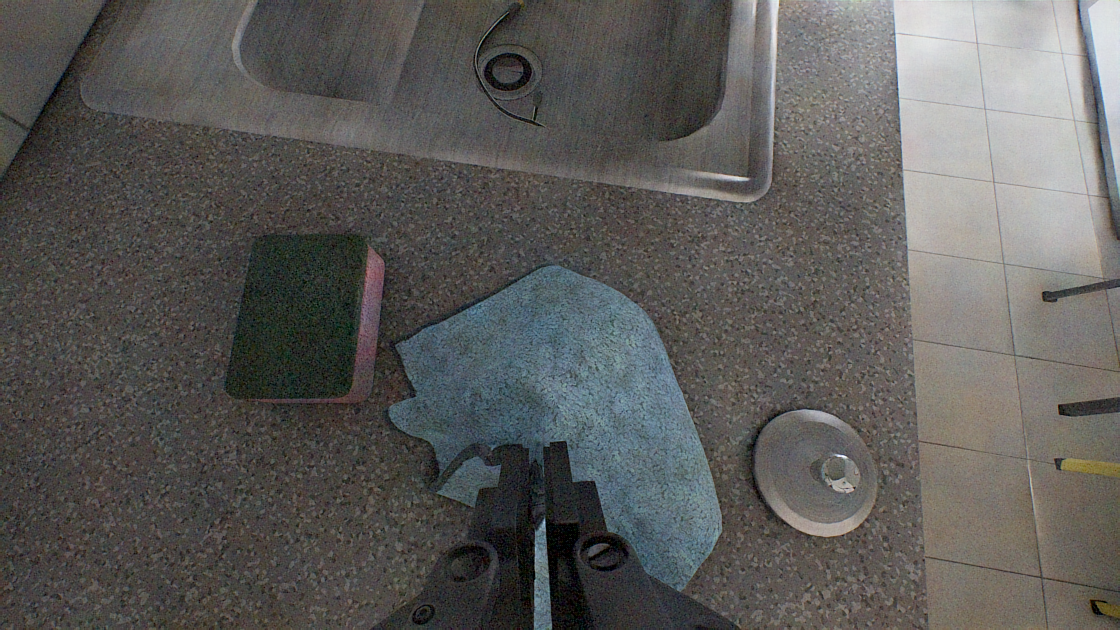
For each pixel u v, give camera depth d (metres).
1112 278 1.219
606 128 0.484
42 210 0.267
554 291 0.224
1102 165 1.319
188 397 0.236
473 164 0.274
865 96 0.286
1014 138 1.347
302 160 0.276
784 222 0.262
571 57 0.511
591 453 0.186
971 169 1.318
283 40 0.341
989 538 1.042
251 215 0.266
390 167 0.274
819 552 0.213
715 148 0.273
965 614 0.999
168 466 0.226
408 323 0.246
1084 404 1.069
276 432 0.230
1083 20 1.456
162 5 0.309
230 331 0.246
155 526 0.218
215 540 0.216
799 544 0.214
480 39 0.512
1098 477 1.077
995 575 1.020
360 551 0.214
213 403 0.235
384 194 0.269
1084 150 1.333
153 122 0.285
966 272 1.227
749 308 0.247
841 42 0.299
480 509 0.099
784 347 0.241
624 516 0.194
